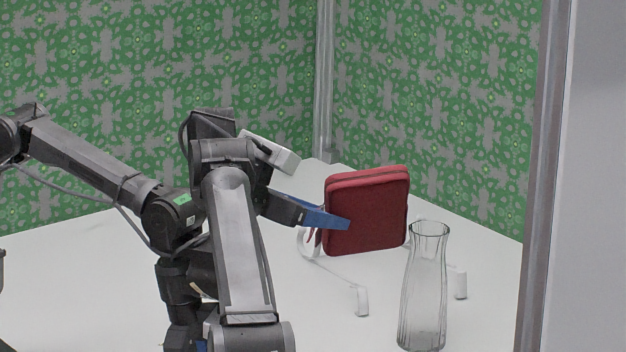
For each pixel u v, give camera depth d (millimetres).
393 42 3081
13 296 2624
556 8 1161
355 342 2506
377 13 3101
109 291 2657
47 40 2803
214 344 1532
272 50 3160
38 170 2875
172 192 2000
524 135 2848
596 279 1256
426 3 2982
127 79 2947
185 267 2008
